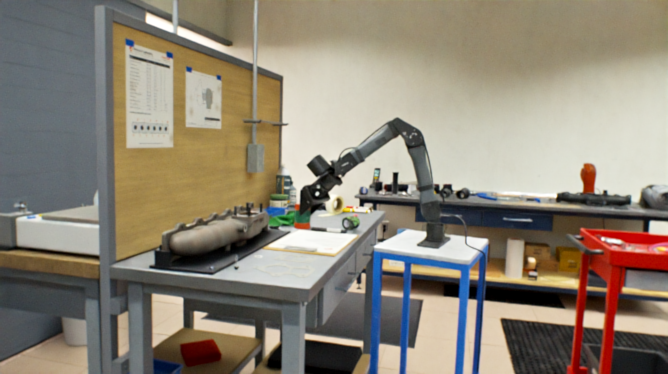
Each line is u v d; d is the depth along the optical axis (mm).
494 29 4151
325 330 3010
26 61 2501
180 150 1490
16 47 2437
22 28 2465
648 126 3912
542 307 3562
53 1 2646
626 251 1708
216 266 1183
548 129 4113
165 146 1409
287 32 4635
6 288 1392
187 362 2088
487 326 3163
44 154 2649
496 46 4160
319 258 1325
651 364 2075
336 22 4503
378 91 4461
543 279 3604
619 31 3903
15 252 1285
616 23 3903
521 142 4179
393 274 3794
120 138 1216
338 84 4553
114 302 1196
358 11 4440
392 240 1651
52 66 2668
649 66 3870
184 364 2108
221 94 1732
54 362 2482
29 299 1373
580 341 2156
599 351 2128
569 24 3995
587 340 2956
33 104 2559
